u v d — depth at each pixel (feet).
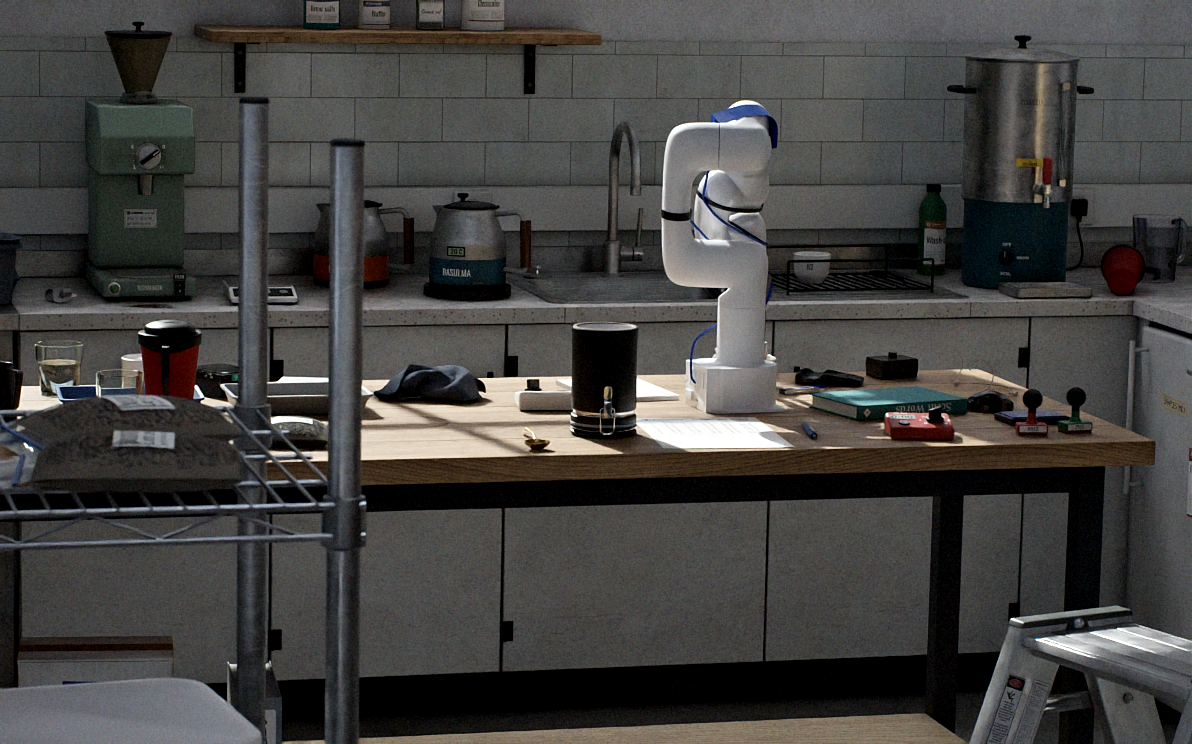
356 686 8.252
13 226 24.507
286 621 23.620
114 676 17.424
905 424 18.045
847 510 24.533
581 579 24.109
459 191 25.272
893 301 24.367
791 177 26.077
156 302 23.488
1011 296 24.795
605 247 25.400
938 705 20.546
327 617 8.228
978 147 25.113
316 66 25.039
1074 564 18.371
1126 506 25.074
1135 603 24.829
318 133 25.117
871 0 26.060
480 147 25.437
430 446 17.513
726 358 18.864
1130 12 26.601
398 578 23.774
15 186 24.624
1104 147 26.680
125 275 23.510
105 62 24.652
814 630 24.607
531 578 24.016
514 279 25.144
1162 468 24.325
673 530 24.226
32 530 23.085
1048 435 18.252
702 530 24.280
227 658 23.555
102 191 23.835
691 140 18.624
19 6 24.473
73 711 8.632
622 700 24.555
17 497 16.900
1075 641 15.801
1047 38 26.462
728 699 24.757
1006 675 15.900
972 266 25.296
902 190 26.150
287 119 25.044
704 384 18.784
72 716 8.582
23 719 8.542
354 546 8.173
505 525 23.912
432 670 23.936
